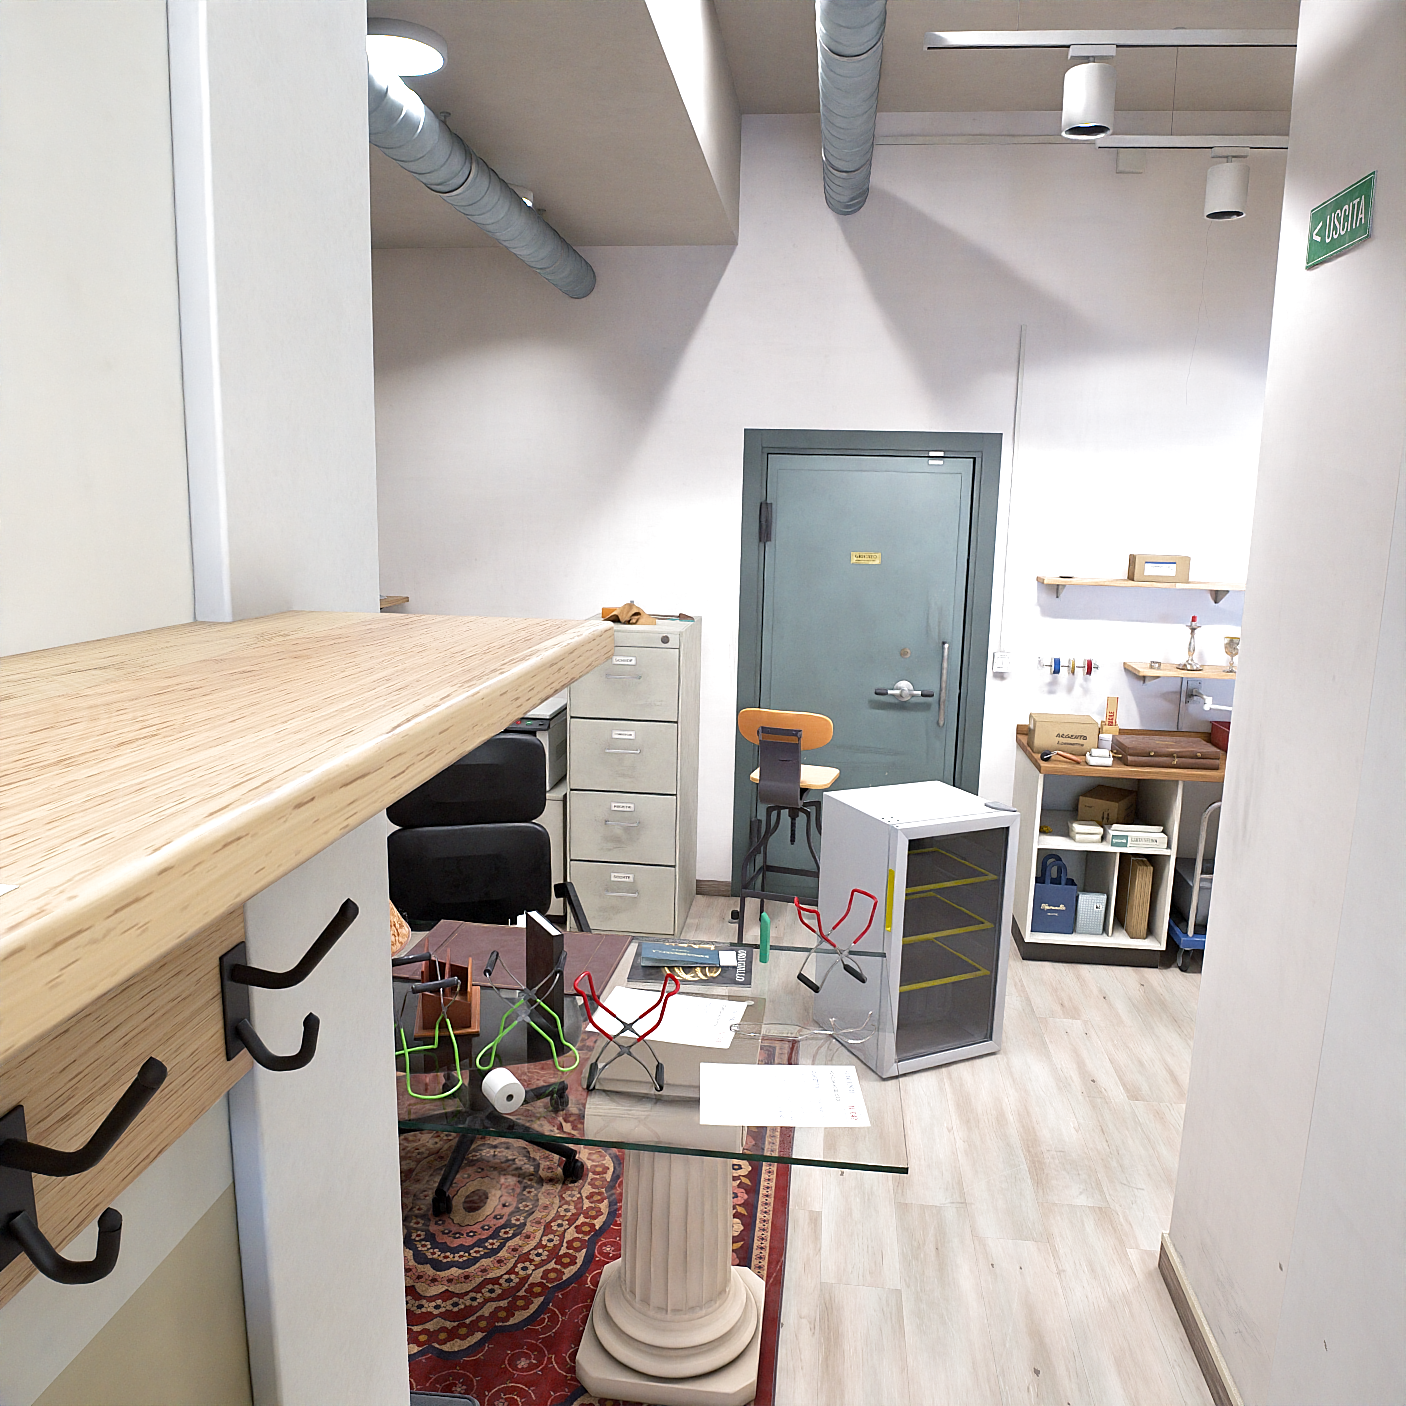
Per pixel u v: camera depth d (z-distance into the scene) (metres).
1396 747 1.663
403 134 2.669
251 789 0.229
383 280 4.815
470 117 3.108
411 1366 2.269
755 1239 2.705
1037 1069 3.579
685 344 4.707
